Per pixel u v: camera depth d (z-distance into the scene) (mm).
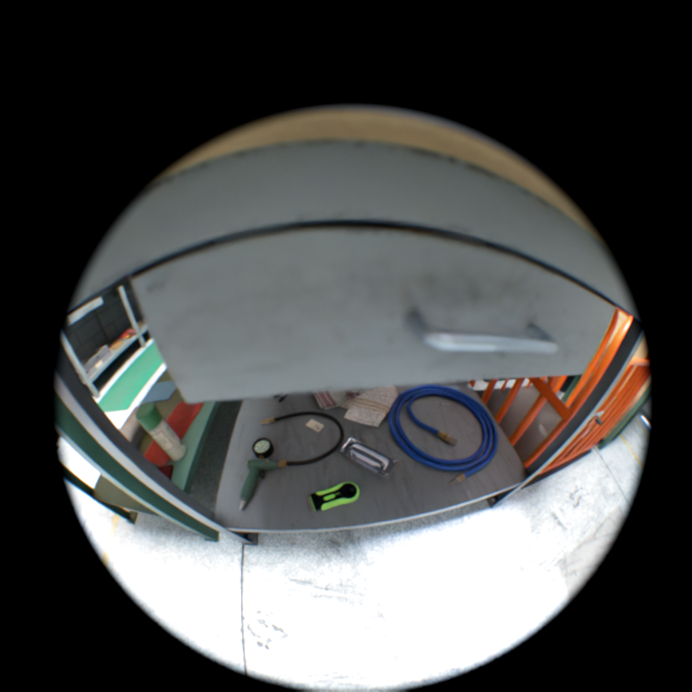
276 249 92
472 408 688
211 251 84
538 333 132
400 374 162
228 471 520
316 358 144
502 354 159
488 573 440
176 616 288
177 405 678
